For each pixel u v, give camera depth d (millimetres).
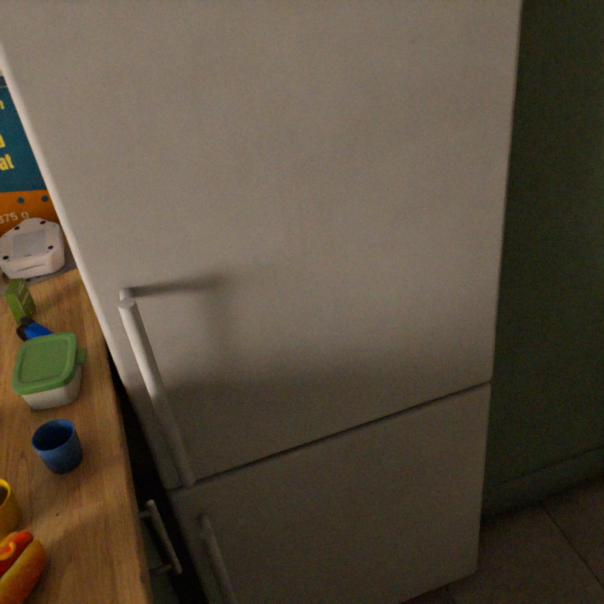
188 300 897
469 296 1060
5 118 1183
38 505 797
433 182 915
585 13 944
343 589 1436
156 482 1955
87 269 824
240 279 904
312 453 1153
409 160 883
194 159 788
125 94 723
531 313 1264
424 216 943
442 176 914
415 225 947
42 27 662
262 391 1034
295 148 822
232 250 875
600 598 1552
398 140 861
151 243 832
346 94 803
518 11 814
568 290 1261
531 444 1513
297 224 884
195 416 1019
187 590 1683
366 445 1188
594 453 1607
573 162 1090
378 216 918
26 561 693
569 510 1734
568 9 932
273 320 962
